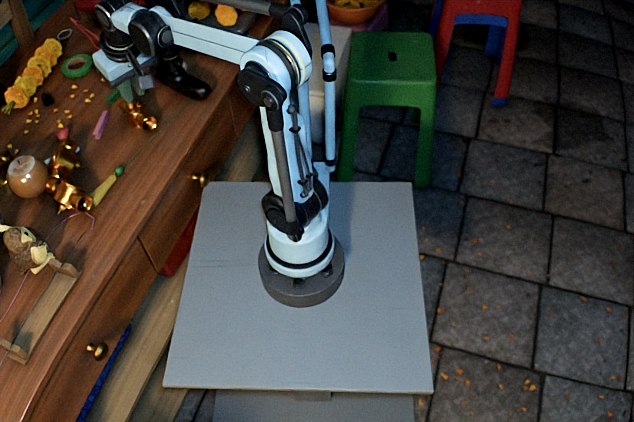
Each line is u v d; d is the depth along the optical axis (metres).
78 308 0.808
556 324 1.568
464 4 1.853
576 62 2.327
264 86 0.567
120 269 0.908
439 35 1.964
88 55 1.191
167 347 1.468
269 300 0.941
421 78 1.591
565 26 2.508
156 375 1.420
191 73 1.151
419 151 1.781
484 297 1.633
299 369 0.863
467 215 1.827
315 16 2.610
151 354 1.206
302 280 0.901
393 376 0.849
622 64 2.326
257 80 0.568
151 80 0.837
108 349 0.874
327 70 0.817
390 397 1.443
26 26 1.230
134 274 0.958
